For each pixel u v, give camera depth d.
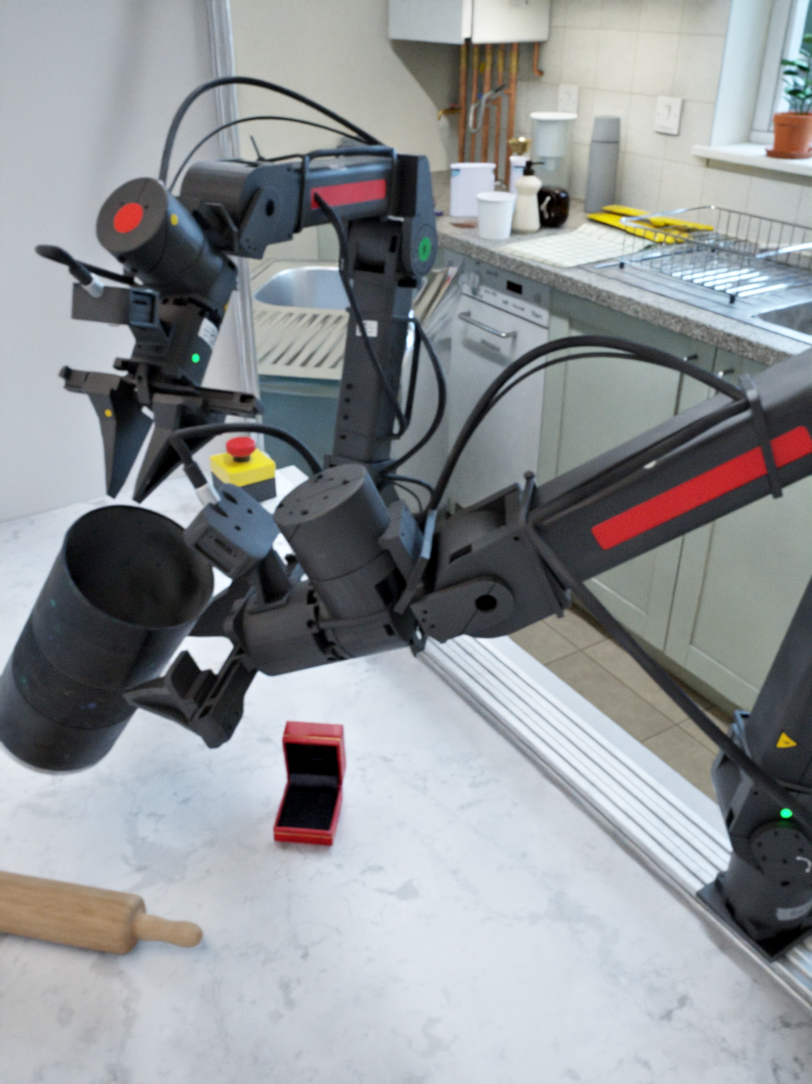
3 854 0.779
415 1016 0.657
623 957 0.697
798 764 0.603
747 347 1.747
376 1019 0.655
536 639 2.453
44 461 1.254
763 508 1.876
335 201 0.839
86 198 1.143
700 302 1.921
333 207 0.837
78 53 1.072
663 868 0.757
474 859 0.775
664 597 2.181
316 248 3.178
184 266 0.696
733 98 2.404
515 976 0.684
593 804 0.809
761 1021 0.654
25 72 1.052
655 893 0.746
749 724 0.641
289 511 0.554
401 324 0.994
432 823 0.808
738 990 0.675
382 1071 0.624
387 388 0.978
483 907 0.735
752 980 0.681
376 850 0.783
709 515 0.518
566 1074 0.623
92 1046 0.639
